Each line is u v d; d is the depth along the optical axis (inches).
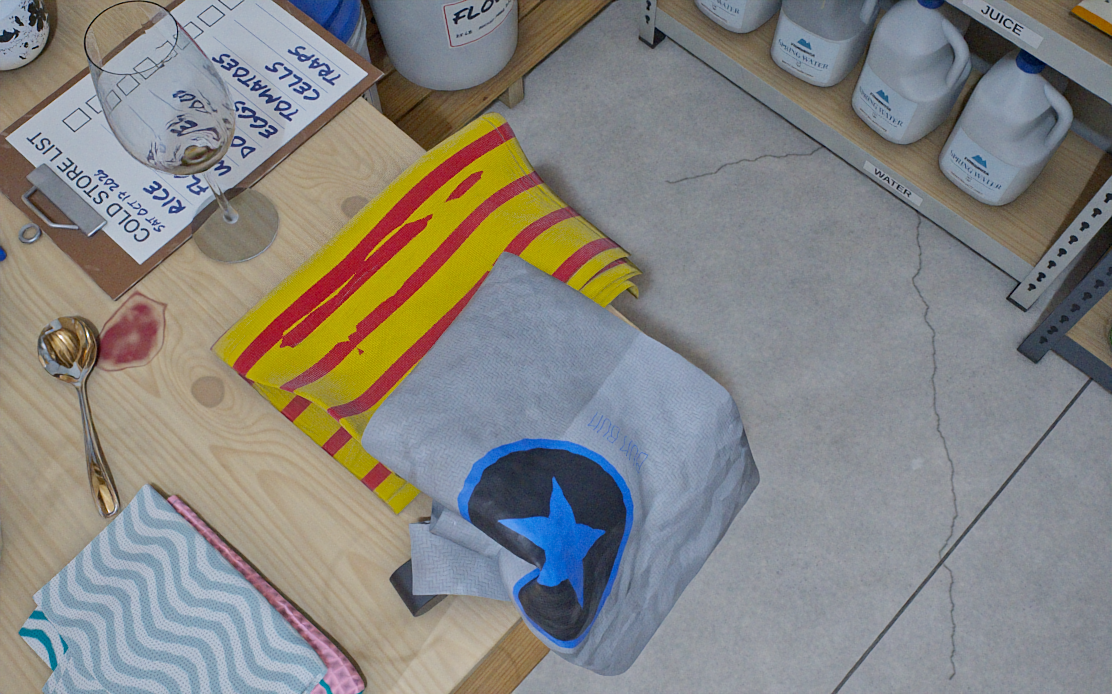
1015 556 60.26
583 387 28.25
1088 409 63.89
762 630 58.99
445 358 27.11
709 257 69.39
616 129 74.10
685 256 69.49
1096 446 62.87
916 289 67.79
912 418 64.05
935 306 67.22
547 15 74.52
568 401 27.60
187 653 25.34
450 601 26.75
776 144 73.02
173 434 29.00
